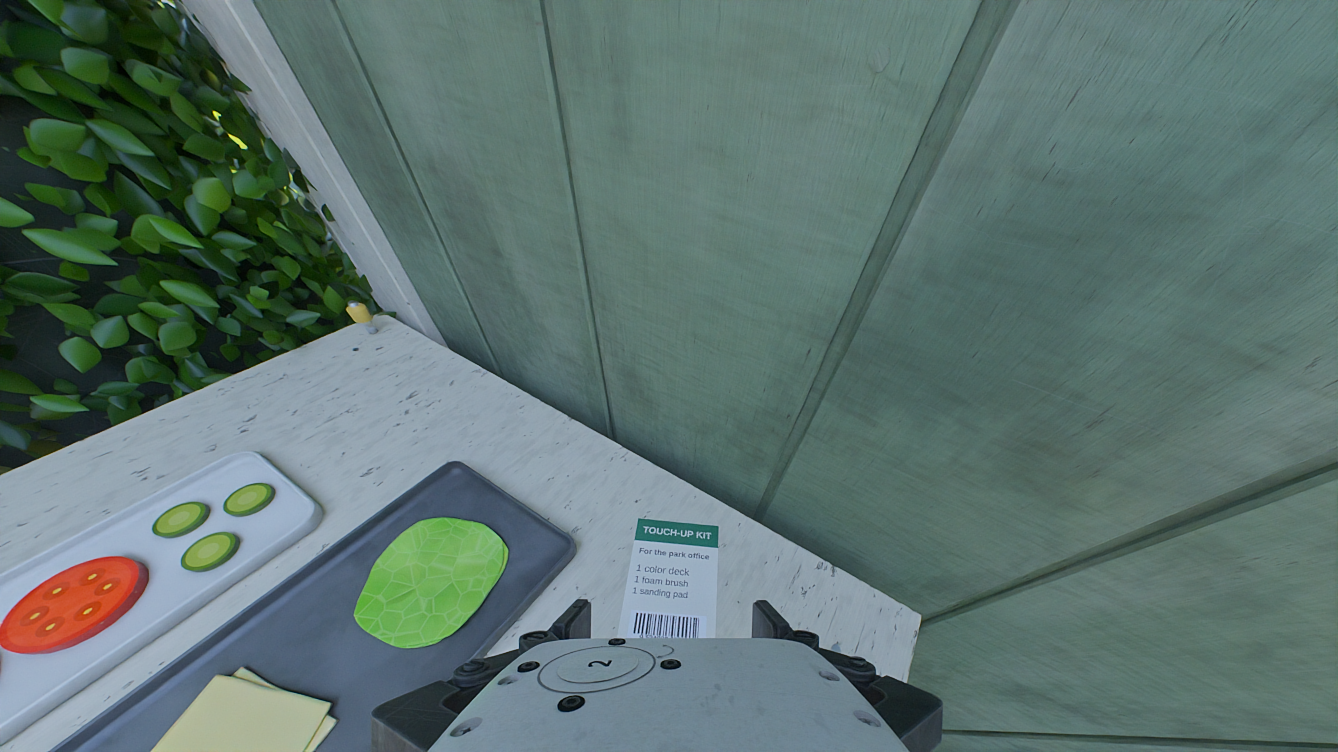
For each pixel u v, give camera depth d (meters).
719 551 0.306
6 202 0.254
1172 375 0.136
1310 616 0.165
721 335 0.240
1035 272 0.137
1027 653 0.296
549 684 0.079
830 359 0.217
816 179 0.154
